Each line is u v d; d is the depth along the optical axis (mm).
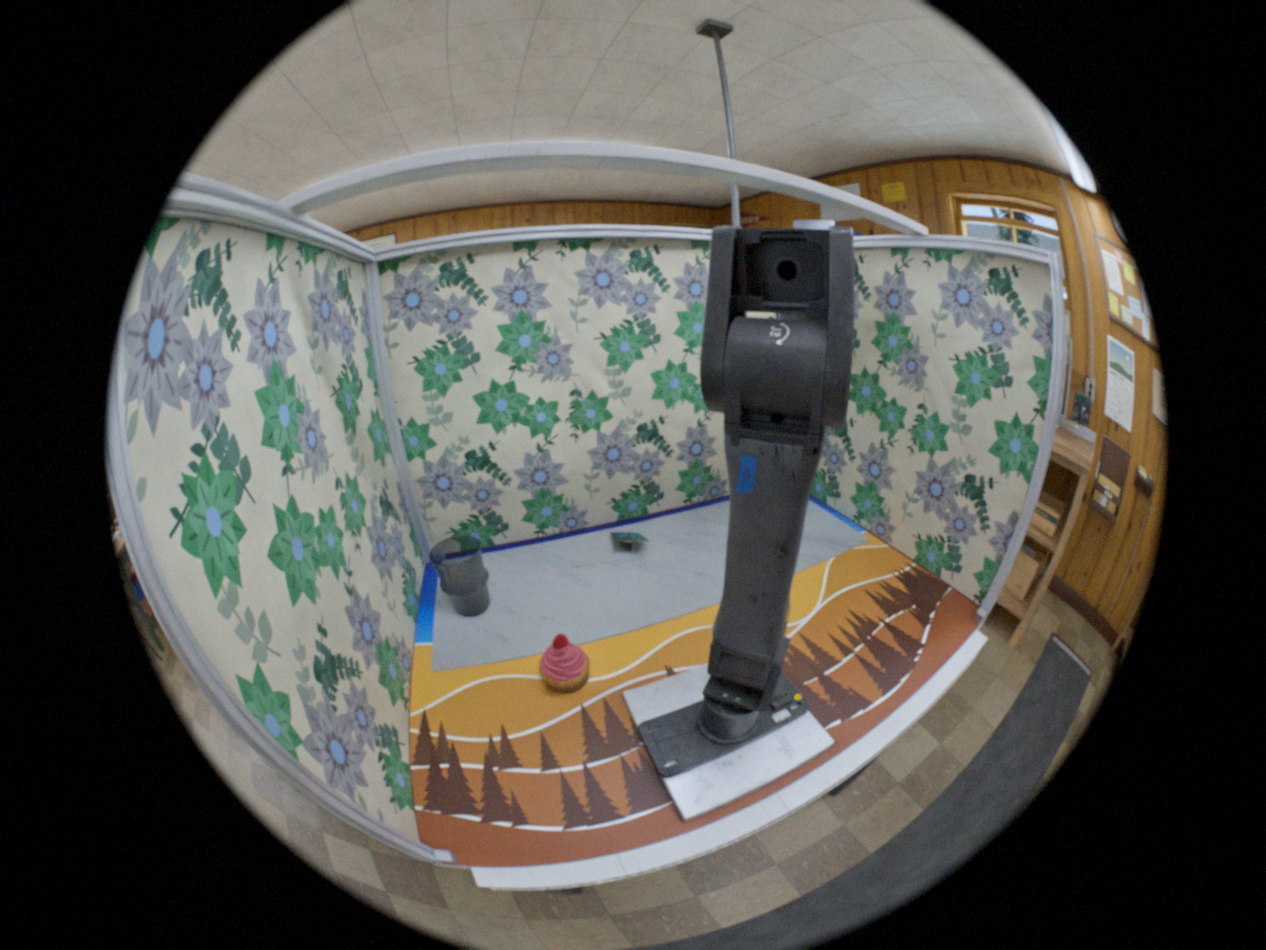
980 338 414
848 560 633
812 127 1525
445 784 277
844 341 183
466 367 610
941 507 531
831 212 2373
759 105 1376
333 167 1298
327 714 190
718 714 313
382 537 471
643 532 767
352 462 409
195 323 105
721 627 297
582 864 206
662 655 481
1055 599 1014
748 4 537
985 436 436
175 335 81
